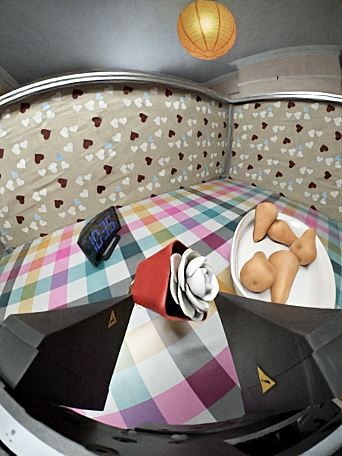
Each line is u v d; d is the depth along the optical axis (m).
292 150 0.421
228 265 0.267
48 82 0.187
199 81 2.073
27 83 0.792
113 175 0.491
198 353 0.135
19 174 0.289
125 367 0.122
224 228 0.382
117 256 0.324
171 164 0.606
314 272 0.170
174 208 0.523
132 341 0.157
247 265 0.193
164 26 0.567
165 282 0.075
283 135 0.427
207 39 0.438
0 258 0.302
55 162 0.349
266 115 0.448
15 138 0.229
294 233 0.250
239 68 1.231
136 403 0.077
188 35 0.447
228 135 0.686
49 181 0.365
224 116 0.608
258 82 1.163
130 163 0.503
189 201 0.568
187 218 0.451
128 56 1.097
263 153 0.567
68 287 0.242
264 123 0.480
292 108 0.320
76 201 0.457
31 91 0.172
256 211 0.309
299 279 0.184
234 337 0.053
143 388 0.097
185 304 0.074
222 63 1.267
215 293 0.086
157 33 0.683
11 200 0.302
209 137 0.635
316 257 0.182
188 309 0.072
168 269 0.080
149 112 0.427
